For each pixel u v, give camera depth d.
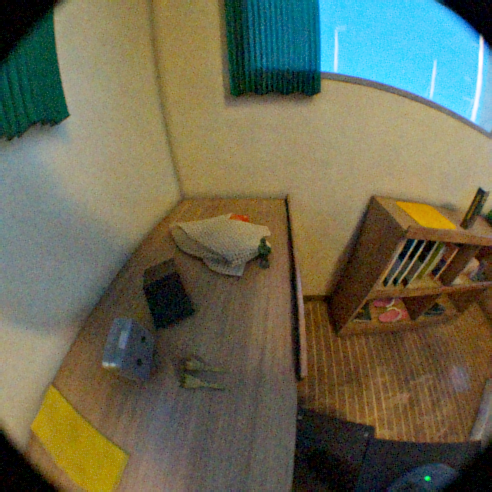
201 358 0.256
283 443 0.152
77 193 0.275
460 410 0.352
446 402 0.435
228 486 0.105
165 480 0.101
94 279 0.336
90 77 0.210
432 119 0.379
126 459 0.111
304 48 0.329
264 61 0.381
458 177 0.474
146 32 0.292
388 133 0.474
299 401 0.687
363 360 0.799
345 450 0.444
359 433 0.493
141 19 0.243
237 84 0.433
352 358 0.822
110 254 0.391
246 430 0.169
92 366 0.218
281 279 0.384
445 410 0.404
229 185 0.714
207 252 0.433
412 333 0.846
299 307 0.300
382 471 0.110
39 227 0.194
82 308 0.292
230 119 0.542
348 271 0.883
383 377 0.692
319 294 1.117
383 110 0.427
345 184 0.640
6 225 0.127
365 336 0.911
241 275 0.397
